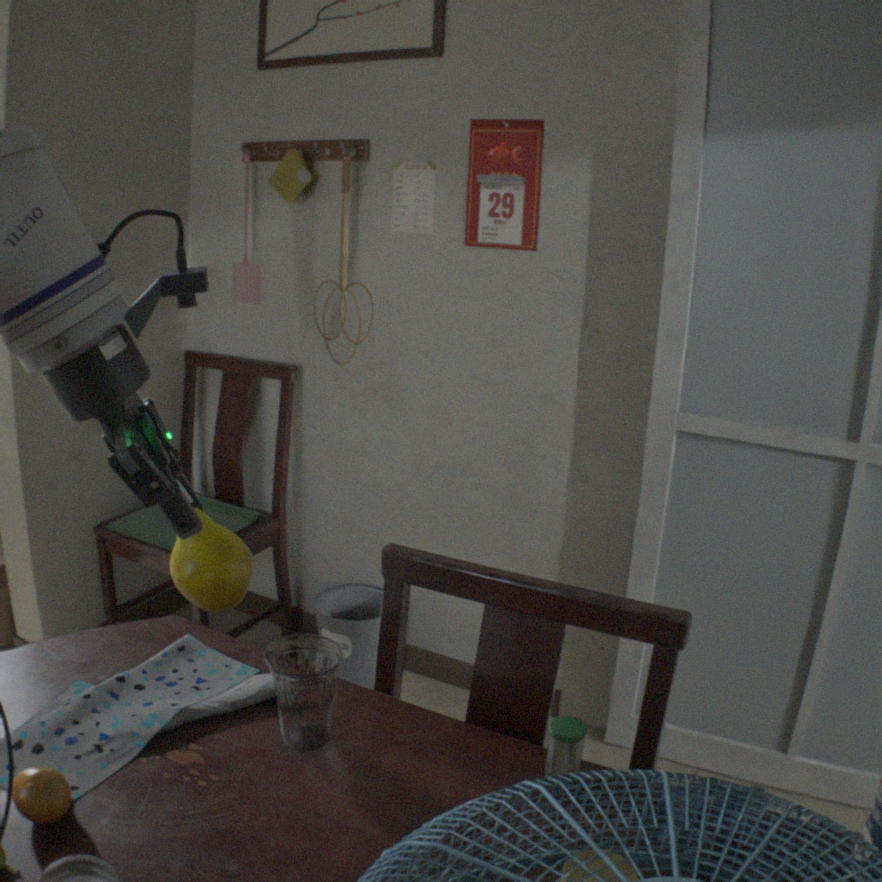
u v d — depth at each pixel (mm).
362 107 2159
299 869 759
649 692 1027
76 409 584
